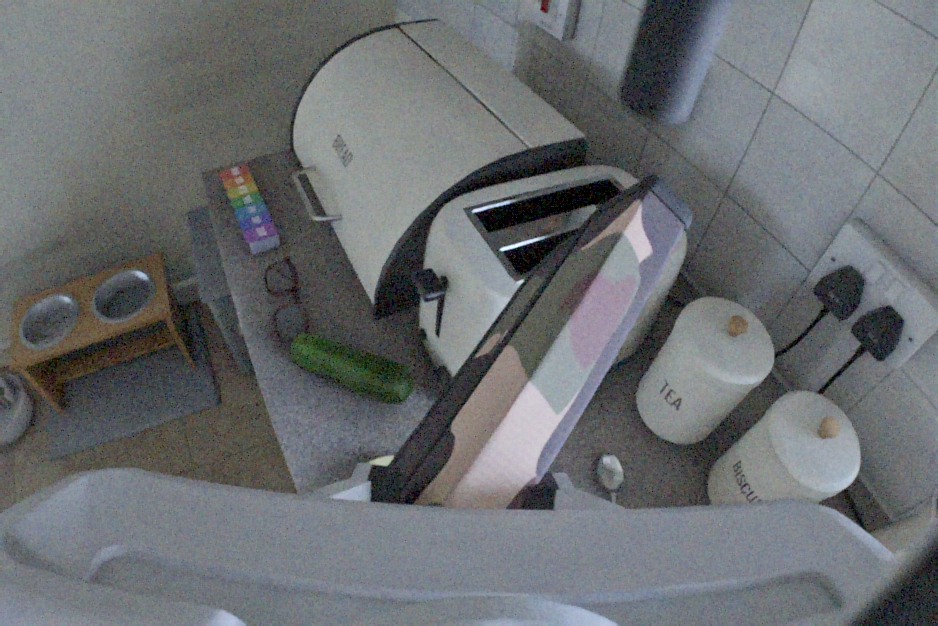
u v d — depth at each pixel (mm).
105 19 1014
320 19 1312
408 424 562
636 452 559
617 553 101
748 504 123
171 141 1335
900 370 472
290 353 607
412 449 233
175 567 84
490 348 248
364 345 625
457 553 100
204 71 1249
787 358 621
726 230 660
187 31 1150
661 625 79
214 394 1526
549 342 173
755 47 528
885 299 445
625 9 683
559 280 211
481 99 645
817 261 545
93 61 1065
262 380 579
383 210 613
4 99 985
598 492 525
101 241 1417
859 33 410
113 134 1225
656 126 714
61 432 1354
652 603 86
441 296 480
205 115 1338
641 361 644
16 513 76
